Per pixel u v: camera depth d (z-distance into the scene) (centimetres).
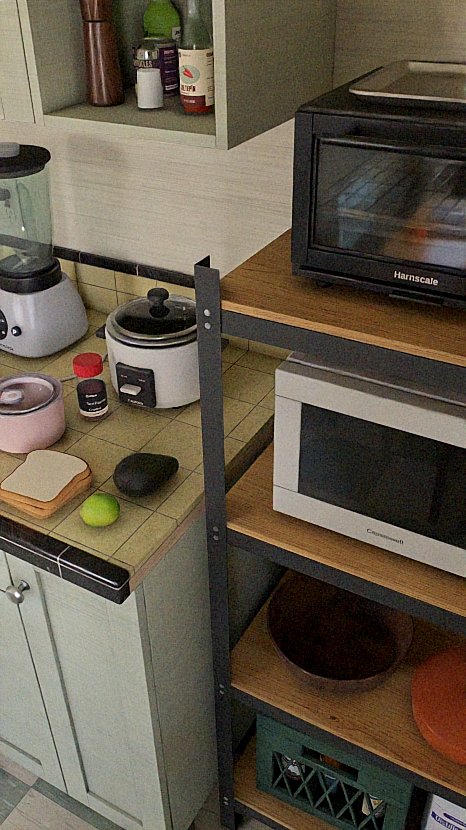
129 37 118.3
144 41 114.0
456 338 82.0
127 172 146.4
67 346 154.6
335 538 107.9
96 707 131.7
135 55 103.6
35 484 111.7
